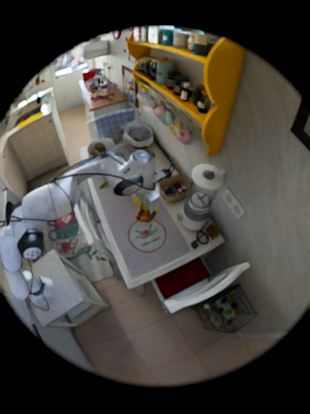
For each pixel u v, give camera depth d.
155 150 1.452
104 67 2.189
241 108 0.608
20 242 0.438
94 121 1.424
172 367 1.172
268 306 0.836
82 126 2.884
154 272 0.963
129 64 1.358
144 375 1.106
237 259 1.044
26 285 0.598
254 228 0.816
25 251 0.444
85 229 0.893
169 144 1.341
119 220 1.117
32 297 0.766
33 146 1.823
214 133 0.732
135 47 0.878
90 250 1.764
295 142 0.449
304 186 0.477
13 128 1.527
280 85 0.381
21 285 0.559
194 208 0.949
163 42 0.608
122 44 1.265
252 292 0.974
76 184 0.567
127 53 1.278
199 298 0.738
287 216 0.597
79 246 1.778
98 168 0.657
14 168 1.673
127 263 0.980
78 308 1.234
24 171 1.997
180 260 1.003
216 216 1.116
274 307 0.780
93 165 0.634
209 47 0.428
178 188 1.215
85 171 0.616
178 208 1.176
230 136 0.744
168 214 1.150
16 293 0.519
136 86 1.406
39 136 1.776
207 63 0.440
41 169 2.154
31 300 0.813
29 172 2.062
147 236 1.070
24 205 0.442
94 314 1.319
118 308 1.485
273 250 0.724
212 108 0.630
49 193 0.480
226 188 0.909
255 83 0.476
